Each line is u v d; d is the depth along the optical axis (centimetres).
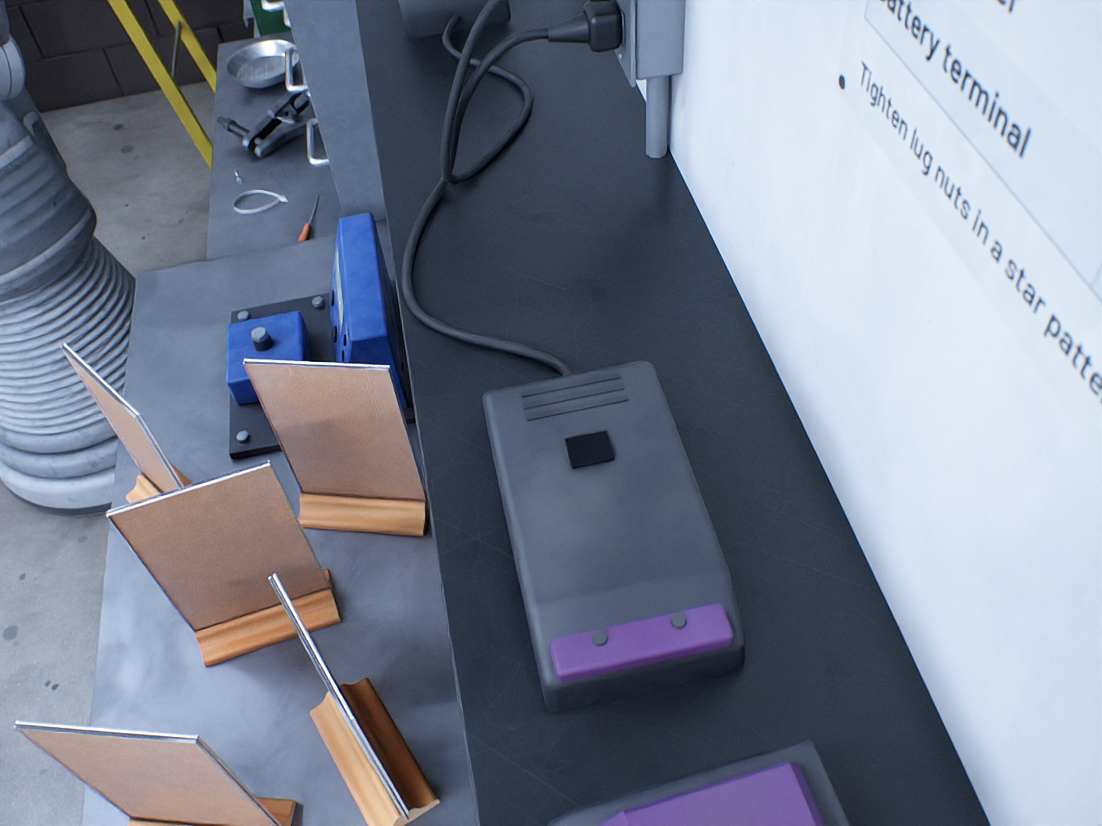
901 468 47.5
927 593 47.3
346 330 115.4
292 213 168.6
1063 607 35.5
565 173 79.0
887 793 46.2
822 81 47.6
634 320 67.8
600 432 55.1
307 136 165.2
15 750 193.1
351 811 92.7
